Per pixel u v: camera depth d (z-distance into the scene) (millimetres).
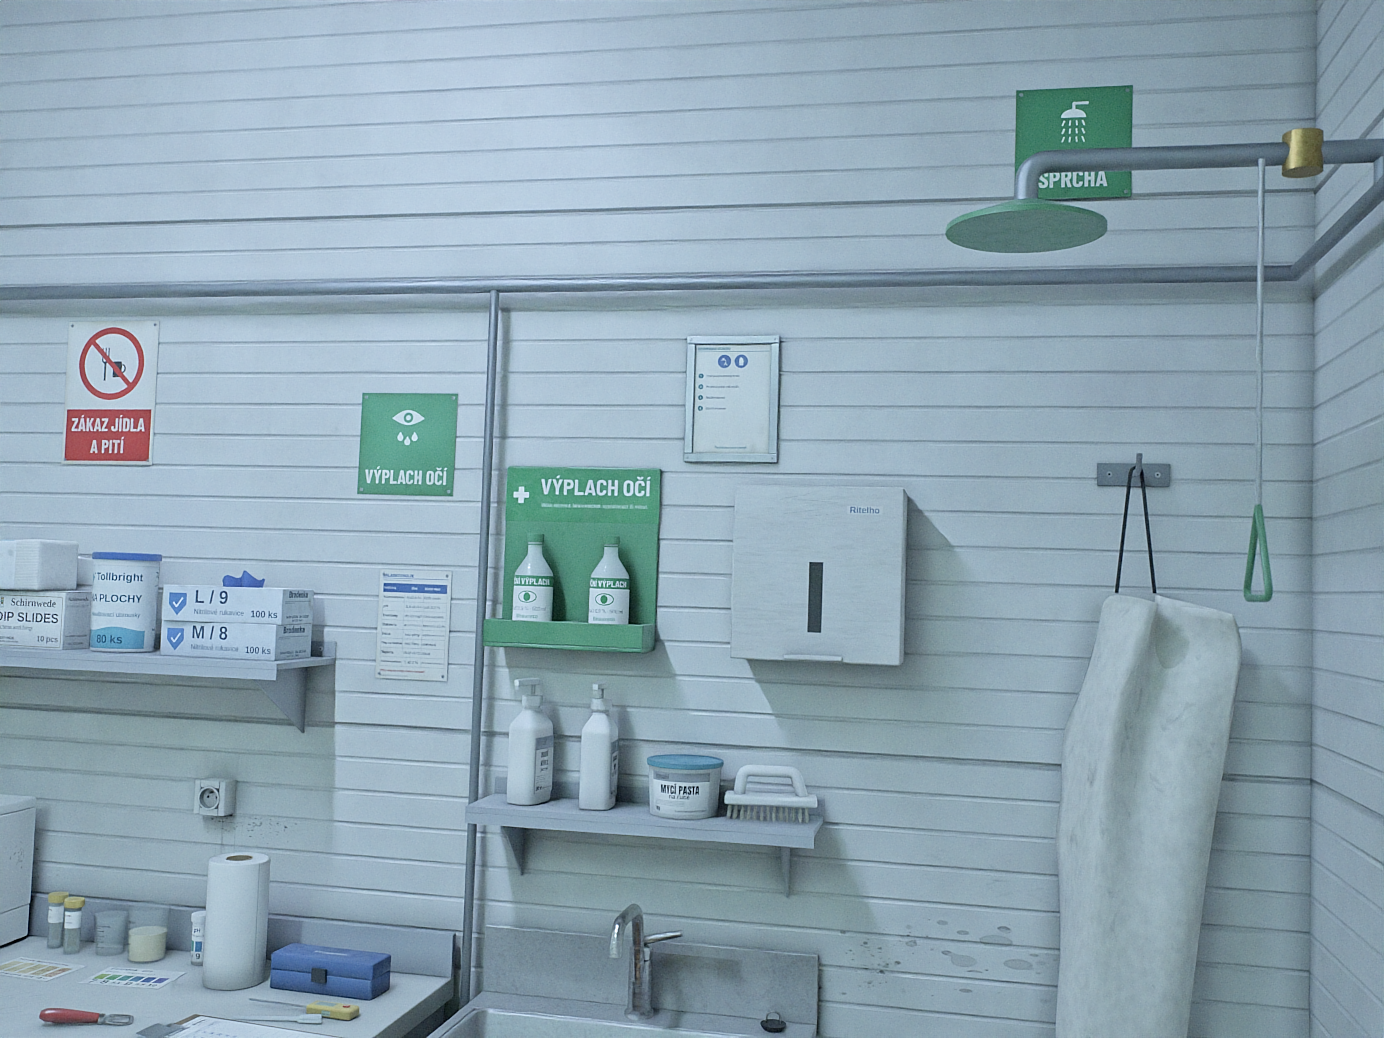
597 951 2338
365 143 2557
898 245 2330
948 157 2321
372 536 2503
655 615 2374
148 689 2580
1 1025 2061
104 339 2647
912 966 2248
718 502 2368
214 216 2615
